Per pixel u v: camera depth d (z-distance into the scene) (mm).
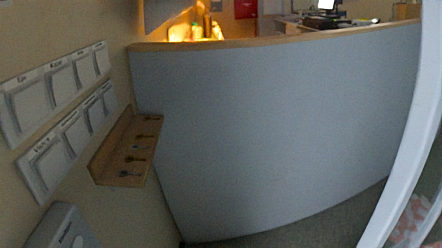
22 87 132
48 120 162
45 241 71
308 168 659
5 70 118
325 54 652
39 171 114
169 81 524
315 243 519
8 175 82
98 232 163
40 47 182
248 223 597
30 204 89
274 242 551
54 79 186
